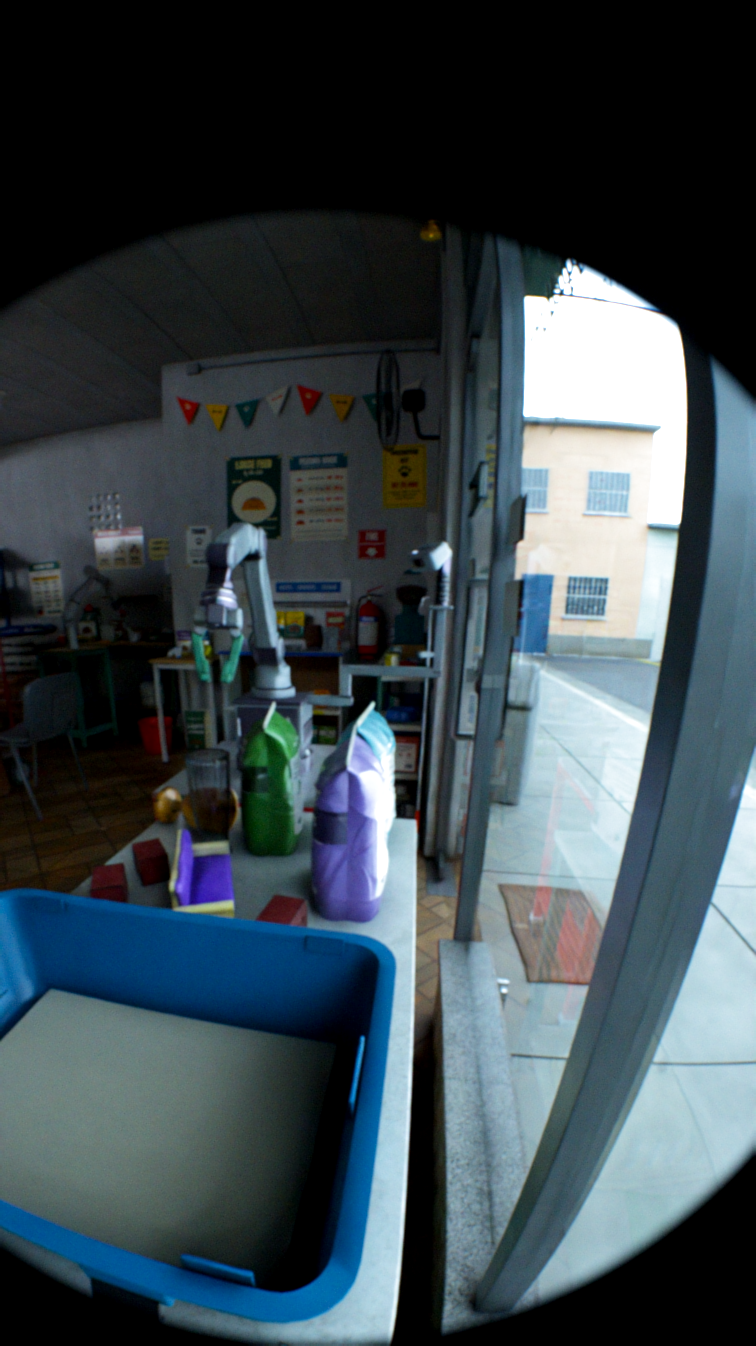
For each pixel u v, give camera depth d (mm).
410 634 2884
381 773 752
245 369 3258
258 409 3338
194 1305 290
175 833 1050
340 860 715
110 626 4745
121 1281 215
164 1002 555
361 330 2919
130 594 5007
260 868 909
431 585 3531
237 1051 490
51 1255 310
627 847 330
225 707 3687
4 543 5063
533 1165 447
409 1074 499
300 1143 396
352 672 1388
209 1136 400
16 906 572
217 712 4141
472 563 1597
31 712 2625
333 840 702
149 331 2820
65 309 2400
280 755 878
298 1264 323
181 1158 380
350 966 502
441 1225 768
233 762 1537
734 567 237
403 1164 406
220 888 756
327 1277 223
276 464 3442
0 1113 403
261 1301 210
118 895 761
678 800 282
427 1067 1281
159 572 4882
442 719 2193
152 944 545
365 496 3415
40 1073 450
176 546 3758
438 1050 1181
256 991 529
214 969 534
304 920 723
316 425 3312
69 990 582
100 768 3731
